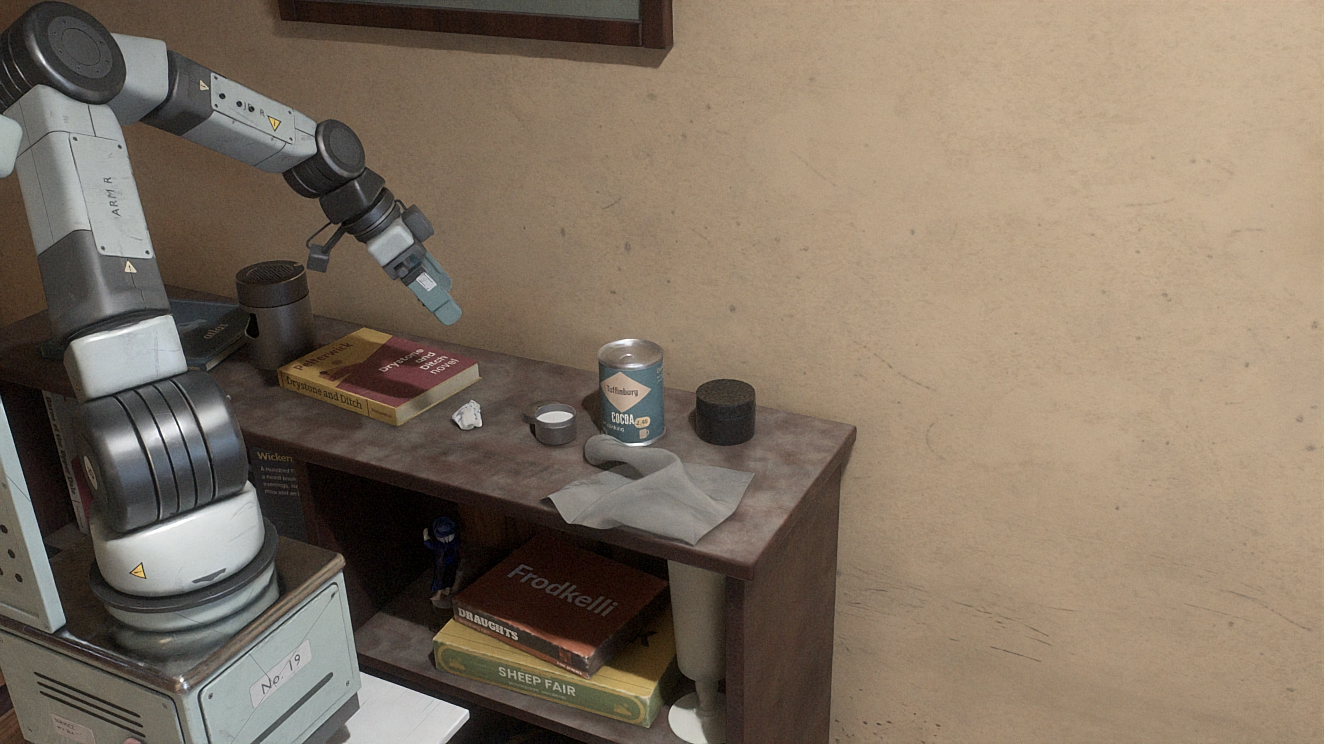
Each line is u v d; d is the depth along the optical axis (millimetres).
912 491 1642
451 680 1721
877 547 1704
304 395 1732
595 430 1616
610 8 1545
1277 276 1323
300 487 1687
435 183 1805
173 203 2084
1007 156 1405
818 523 1600
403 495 1874
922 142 1444
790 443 1571
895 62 1420
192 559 1060
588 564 1803
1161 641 1562
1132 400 1452
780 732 1615
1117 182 1360
